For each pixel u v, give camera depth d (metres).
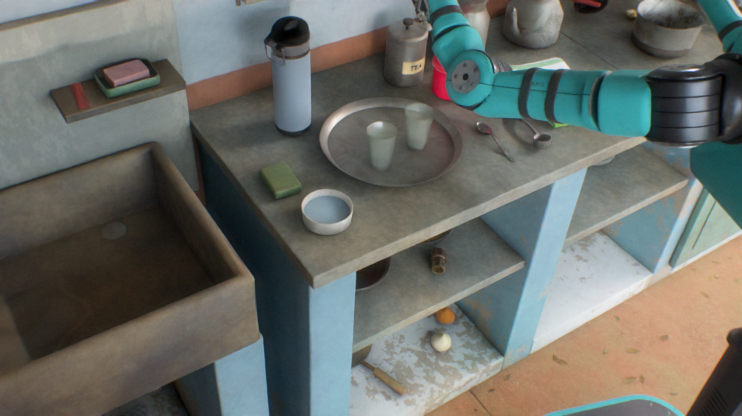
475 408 2.157
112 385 1.343
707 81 0.977
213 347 1.440
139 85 1.465
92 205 1.647
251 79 1.758
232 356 1.508
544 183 1.620
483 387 2.215
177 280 1.575
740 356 1.203
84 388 1.307
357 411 2.052
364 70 1.869
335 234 1.448
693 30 1.923
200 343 1.410
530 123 1.739
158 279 1.575
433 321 2.290
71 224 1.647
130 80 1.462
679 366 2.302
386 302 1.824
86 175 1.592
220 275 1.487
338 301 1.545
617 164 2.252
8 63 1.387
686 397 2.222
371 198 1.527
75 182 1.587
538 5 1.912
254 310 1.442
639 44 1.982
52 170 1.574
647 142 2.307
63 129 1.531
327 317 1.559
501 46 1.982
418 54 1.771
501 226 1.990
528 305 2.079
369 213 1.495
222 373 1.524
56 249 1.624
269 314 1.770
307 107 1.623
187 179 1.793
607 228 2.589
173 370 1.414
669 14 2.040
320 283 1.385
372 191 1.543
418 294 1.847
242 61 1.713
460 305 2.325
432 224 1.480
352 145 1.643
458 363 2.182
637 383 2.250
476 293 2.219
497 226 2.006
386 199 1.527
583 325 2.401
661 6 2.031
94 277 1.571
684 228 2.385
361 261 1.415
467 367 2.173
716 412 1.285
